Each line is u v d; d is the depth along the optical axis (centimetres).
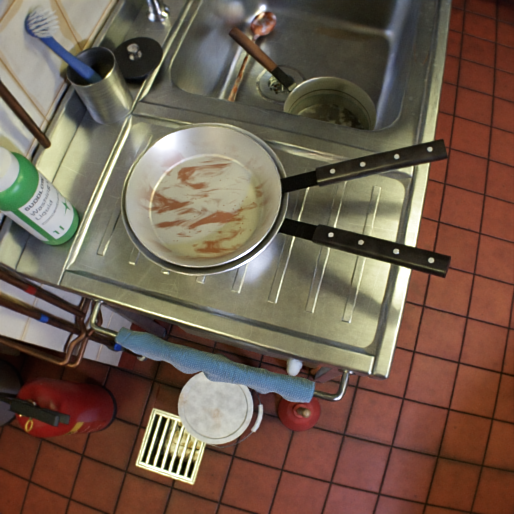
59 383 118.8
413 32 90.2
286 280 74.1
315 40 123.3
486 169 173.9
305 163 79.9
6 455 148.4
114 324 131.4
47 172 77.3
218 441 130.7
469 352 154.0
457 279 161.6
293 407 142.1
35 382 115.0
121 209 72.5
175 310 72.2
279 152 80.6
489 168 173.8
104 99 75.9
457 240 165.7
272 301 72.9
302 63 121.0
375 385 152.3
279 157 80.4
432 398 150.1
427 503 140.3
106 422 145.5
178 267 71.5
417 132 80.9
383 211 76.9
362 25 123.5
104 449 148.8
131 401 153.3
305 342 70.1
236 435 131.0
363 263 74.2
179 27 90.2
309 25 125.0
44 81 72.6
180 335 159.4
